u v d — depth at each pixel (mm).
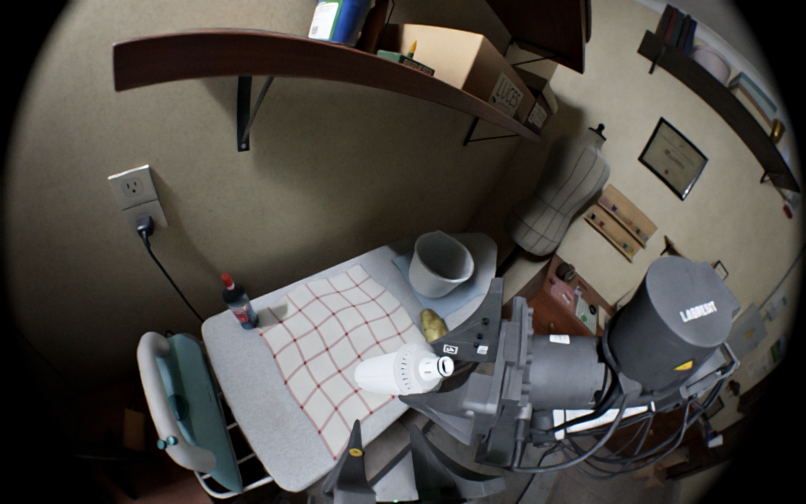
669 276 54
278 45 64
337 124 375
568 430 216
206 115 201
